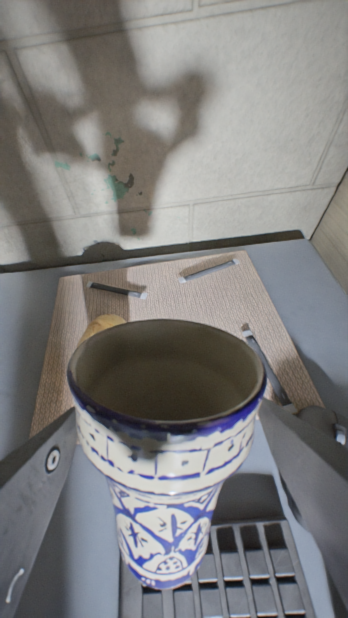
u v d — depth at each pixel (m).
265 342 0.313
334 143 0.343
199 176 0.369
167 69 0.270
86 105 0.291
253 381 0.093
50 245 0.457
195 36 0.251
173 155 0.342
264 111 0.307
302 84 0.288
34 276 0.439
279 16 0.243
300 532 0.209
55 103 0.288
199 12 0.240
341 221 0.393
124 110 0.297
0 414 0.295
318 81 0.286
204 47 0.258
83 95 0.283
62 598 0.200
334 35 0.256
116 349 0.126
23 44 0.250
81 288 0.404
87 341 0.108
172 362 0.140
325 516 0.063
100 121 0.305
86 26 0.242
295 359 0.296
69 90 0.279
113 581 0.202
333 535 0.061
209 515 0.105
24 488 0.068
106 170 0.353
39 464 0.074
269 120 0.315
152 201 0.397
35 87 0.275
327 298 0.349
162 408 0.143
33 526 0.071
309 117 0.315
